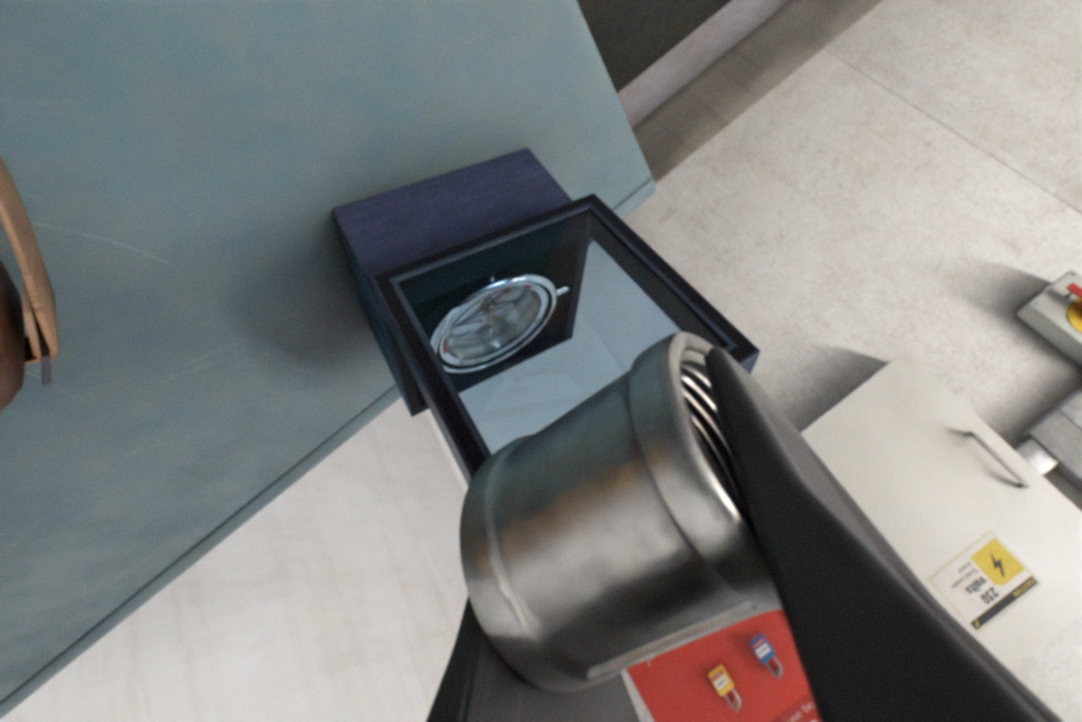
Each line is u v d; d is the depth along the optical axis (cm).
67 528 30.6
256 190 22.6
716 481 6.7
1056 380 128.3
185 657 65.8
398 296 20.2
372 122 23.4
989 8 169.5
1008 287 138.9
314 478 105.0
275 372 30.9
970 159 154.1
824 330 149.7
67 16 15.7
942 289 143.8
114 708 57.1
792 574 5.6
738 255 166.1
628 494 7.3
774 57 188.8
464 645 8.4
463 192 26.7
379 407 39.5
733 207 172.7
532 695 8.4
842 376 143.8
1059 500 109.1
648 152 191.2
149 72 17.8
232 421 31.9
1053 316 125.0
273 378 31.2
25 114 16.8
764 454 6.8
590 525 7.5
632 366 8.4
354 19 20.0
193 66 18.3
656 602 7.3
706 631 7.4
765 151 176.5
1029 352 132.1
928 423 121.5
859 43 180.1
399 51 21.8
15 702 40.5
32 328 15.5
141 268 22.3
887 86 171.0
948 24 172.1
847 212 160.0
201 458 32.7
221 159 21.0
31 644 36.5
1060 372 128.6
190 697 63.5
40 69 16.2
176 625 67.4
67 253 20.3
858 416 126.5
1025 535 108.8
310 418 35.9
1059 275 136.2
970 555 110.4
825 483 7.9
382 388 38.0
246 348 28.5
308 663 78.5
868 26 181.4
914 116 164.3
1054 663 110.7
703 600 7.2
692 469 6.8
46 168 18.1
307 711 73.7
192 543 38.6
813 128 173.9
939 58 168.8
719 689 123.3
